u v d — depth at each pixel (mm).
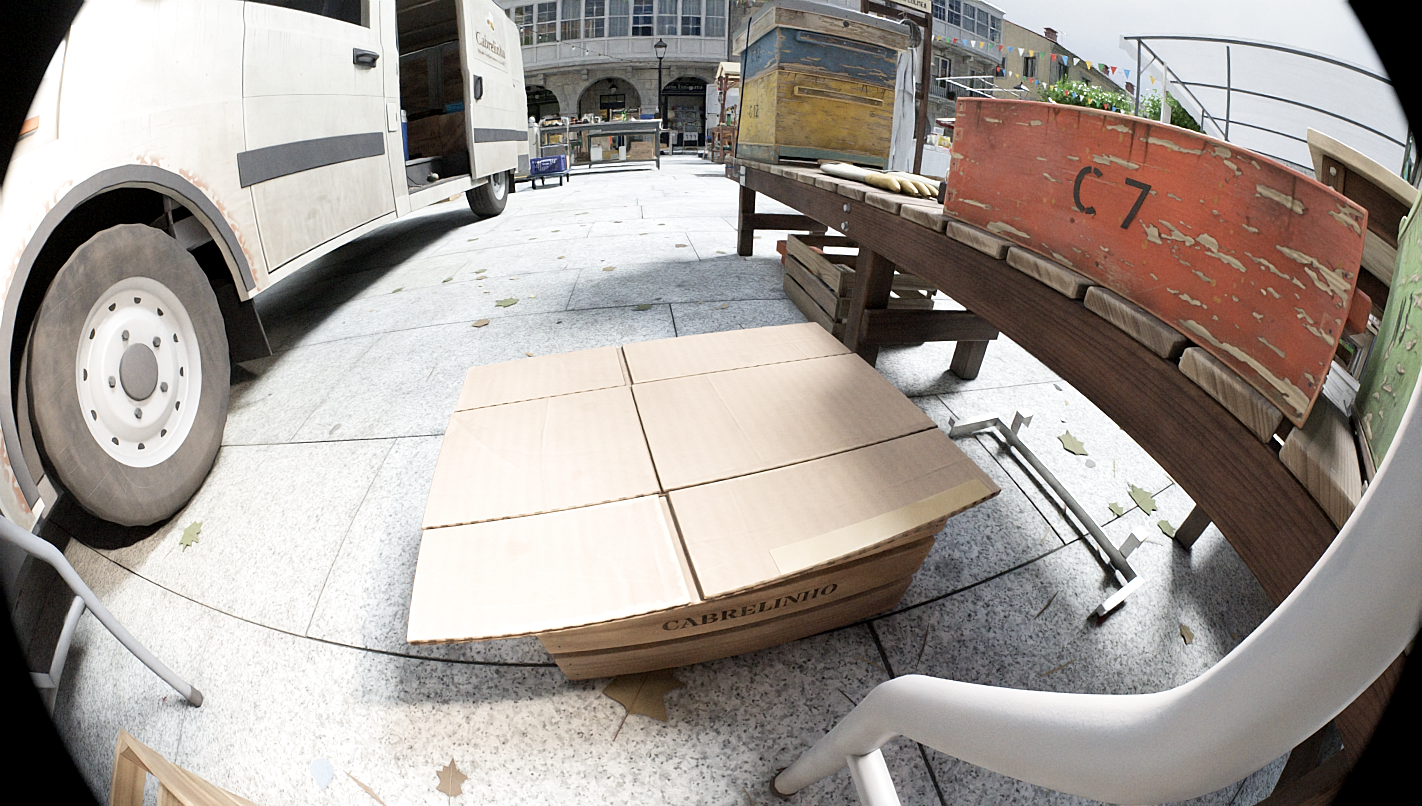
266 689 254
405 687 340
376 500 580
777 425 424
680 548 303
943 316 824
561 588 263
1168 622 356
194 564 342
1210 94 1397
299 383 879
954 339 862
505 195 3098
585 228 2319
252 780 138
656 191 3801
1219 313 169
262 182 627
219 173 454
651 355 540
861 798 135
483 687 367
